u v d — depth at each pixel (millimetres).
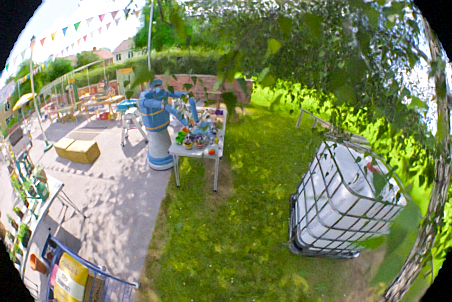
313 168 1600
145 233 1480
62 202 1227
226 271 1269
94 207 1539
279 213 1962
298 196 1819
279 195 2247
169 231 1576
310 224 1227
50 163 1880
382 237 76
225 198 2118
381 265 56
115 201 1738
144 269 1114
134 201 1824
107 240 1237
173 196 2027
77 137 2966
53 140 2658
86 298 271
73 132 3183
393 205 649
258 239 1621
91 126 3578
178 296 960
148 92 1758
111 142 2946
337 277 1076
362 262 1138
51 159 1992
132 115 2600
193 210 1885
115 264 1037
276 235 1671
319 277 1137
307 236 1237
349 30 99
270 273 1257
